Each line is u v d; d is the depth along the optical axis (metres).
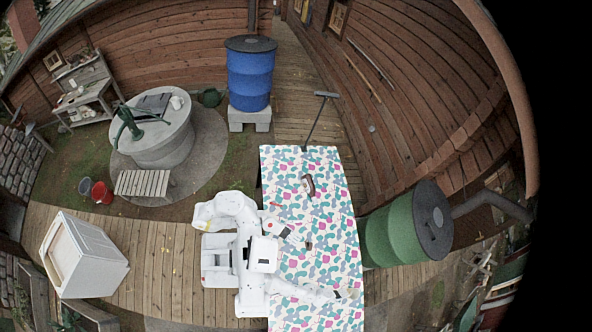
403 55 1.142
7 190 1.330
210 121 2.760
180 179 2.289
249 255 0.602
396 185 1.393
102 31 1.606
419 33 0.780
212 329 1.471
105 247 1.484
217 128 2.690
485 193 0.338
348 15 1.861
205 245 1.576
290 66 3.660
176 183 2.262
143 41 2.021
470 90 0.463
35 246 1.590
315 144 2.582
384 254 1.059
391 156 1.675
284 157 1.499
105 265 1.297
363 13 1.501
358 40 1.872
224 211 0.753
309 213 1.278
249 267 0.526
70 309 1.046
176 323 1.475
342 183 1.391
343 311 0.927
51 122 3.030
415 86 1.120
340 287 1.016
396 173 1.595
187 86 2.953
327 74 3.168
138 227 1.976
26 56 0.866
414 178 1.144
